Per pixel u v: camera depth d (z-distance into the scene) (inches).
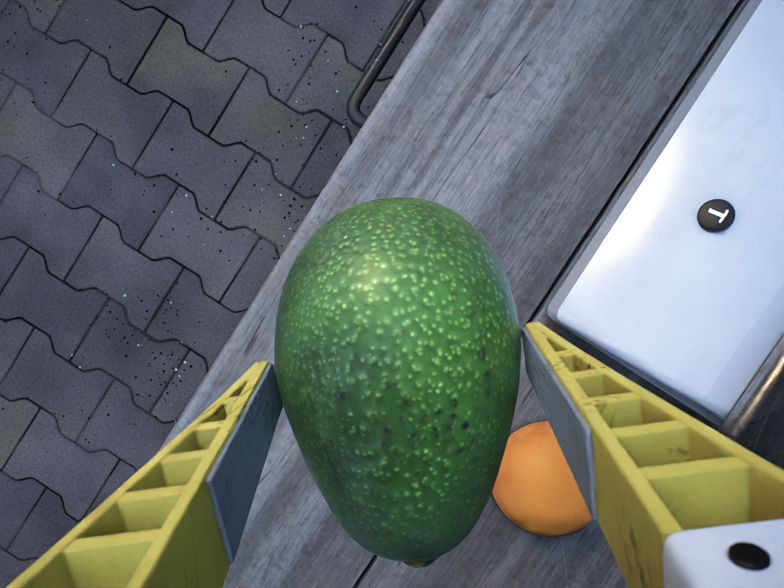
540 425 15.84
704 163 13.71
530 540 16.25
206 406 16.47
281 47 51.21
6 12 52.04
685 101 14.97
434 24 15.85
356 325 5.79
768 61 13.61
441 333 5.75
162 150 51.94
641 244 13.92
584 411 4.63
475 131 15.91
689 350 12.95
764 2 13.95
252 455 5.70
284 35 51.16
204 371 52.50
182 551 4.06
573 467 5.06
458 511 6.34
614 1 15.64
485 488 6.52
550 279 15.97
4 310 53.02
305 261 6.49
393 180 16.04
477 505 6.53
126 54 51.76
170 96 51.74
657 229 13.84
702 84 14.45
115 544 3.96
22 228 52.69
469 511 6.46
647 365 13.29
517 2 15.74
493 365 6.02
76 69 51.98
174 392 52.68
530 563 16.27
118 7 51.64
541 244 15.95
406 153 16.00
